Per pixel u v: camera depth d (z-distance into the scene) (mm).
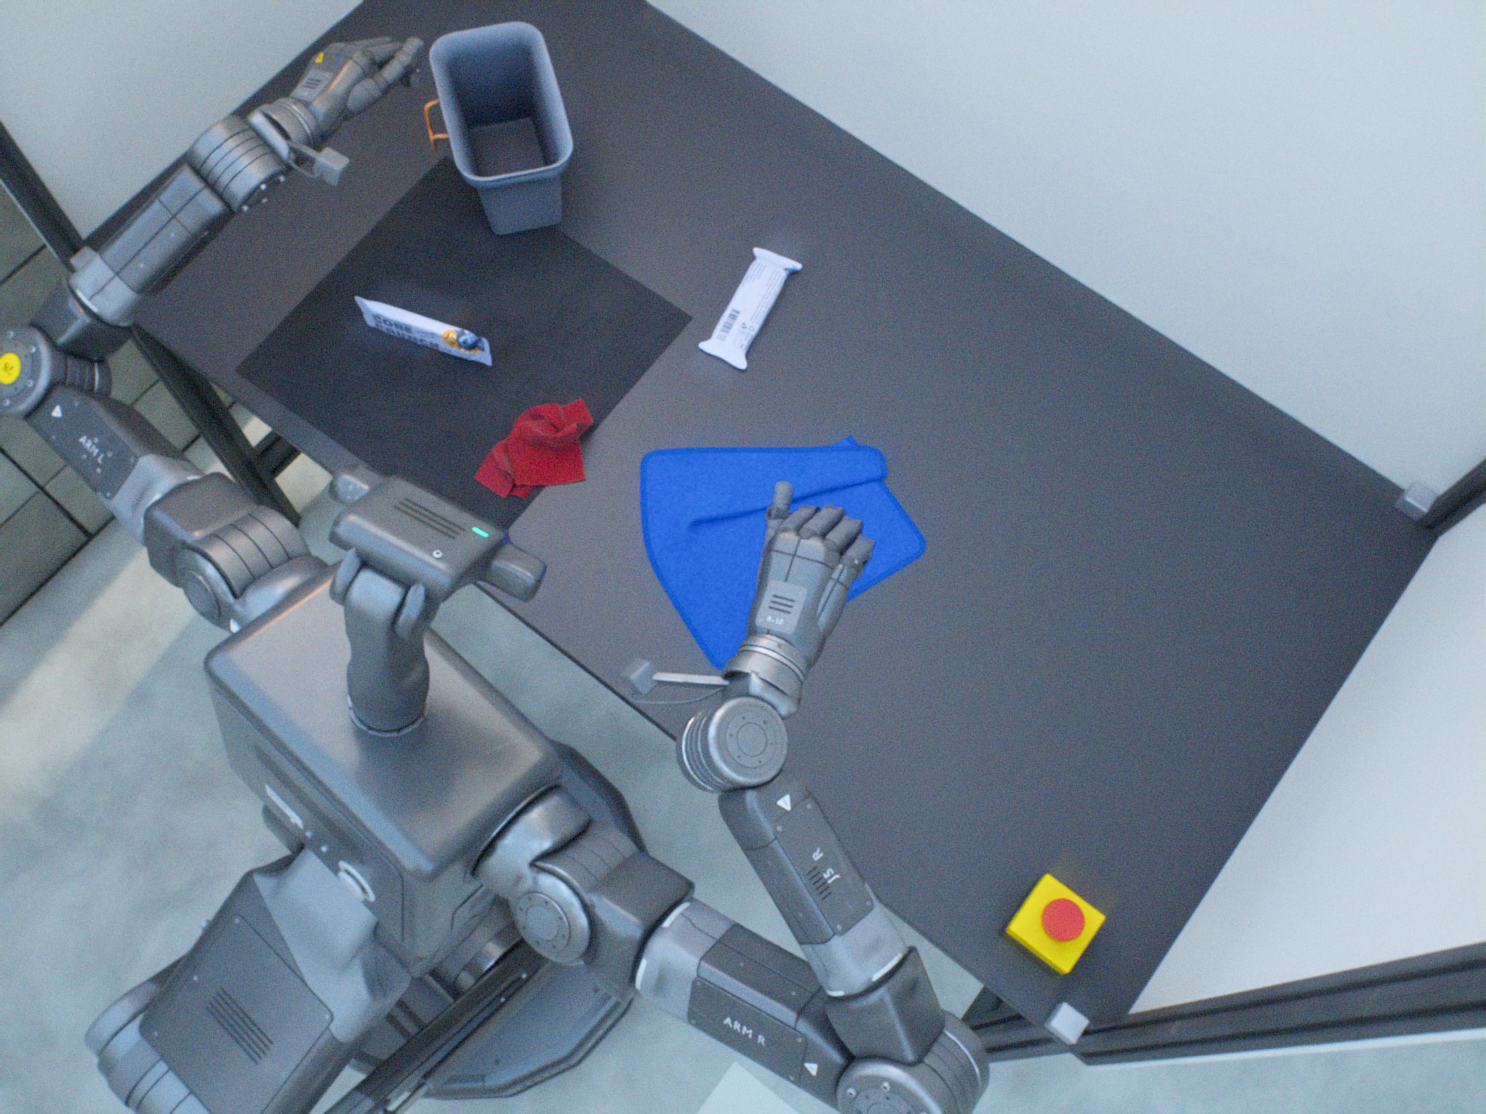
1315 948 994
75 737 2256
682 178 1708
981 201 1673
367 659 1058
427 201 1685
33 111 1479
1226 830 1430
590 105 1744
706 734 1017
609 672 1474
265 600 1240
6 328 1381
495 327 1624
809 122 1744
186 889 2173
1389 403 1489
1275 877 1217
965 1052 1060
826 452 1573
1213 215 1446
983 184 1647
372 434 1569
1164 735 1465
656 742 2277
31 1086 2062
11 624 2323
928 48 1532
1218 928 1273
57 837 2197
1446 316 1348
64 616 2330
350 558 1005
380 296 1635
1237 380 1621
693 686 1096
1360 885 999
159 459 1322
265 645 1186
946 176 1680
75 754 2246
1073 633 1505
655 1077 2090
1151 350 1636
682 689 1470
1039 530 1548
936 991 2146
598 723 2286
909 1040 1026
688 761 1047
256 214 1672
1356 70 1205
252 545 1268
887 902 1394
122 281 1362
